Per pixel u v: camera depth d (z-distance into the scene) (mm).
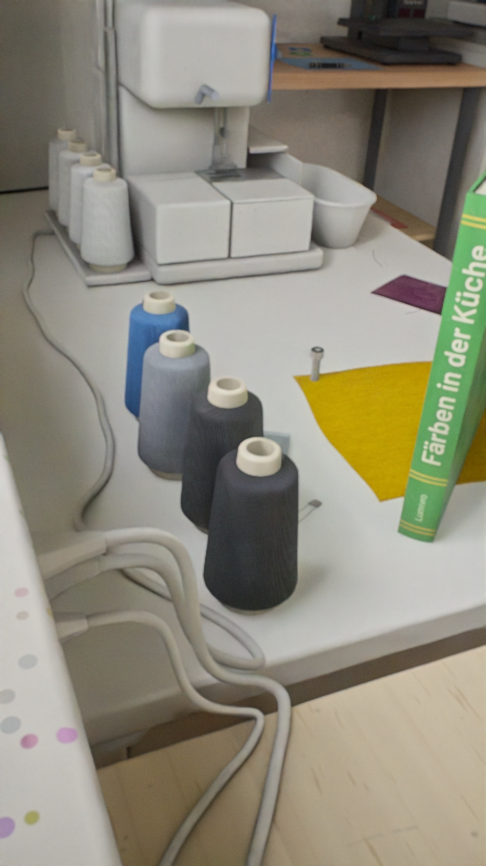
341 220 1033
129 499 585
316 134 2709
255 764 405
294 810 385
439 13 2651
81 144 967
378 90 2639
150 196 894
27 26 1142
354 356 802
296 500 458
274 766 397
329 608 501
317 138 2719
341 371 771
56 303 874
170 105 862
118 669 452
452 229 2555
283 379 754
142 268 932
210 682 450
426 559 546
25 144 1225
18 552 187
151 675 450
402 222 2565
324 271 999
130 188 954
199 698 391
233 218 908
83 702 432
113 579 513
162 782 394
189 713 456
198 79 851
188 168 992
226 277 948
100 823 133
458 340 476
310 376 760
